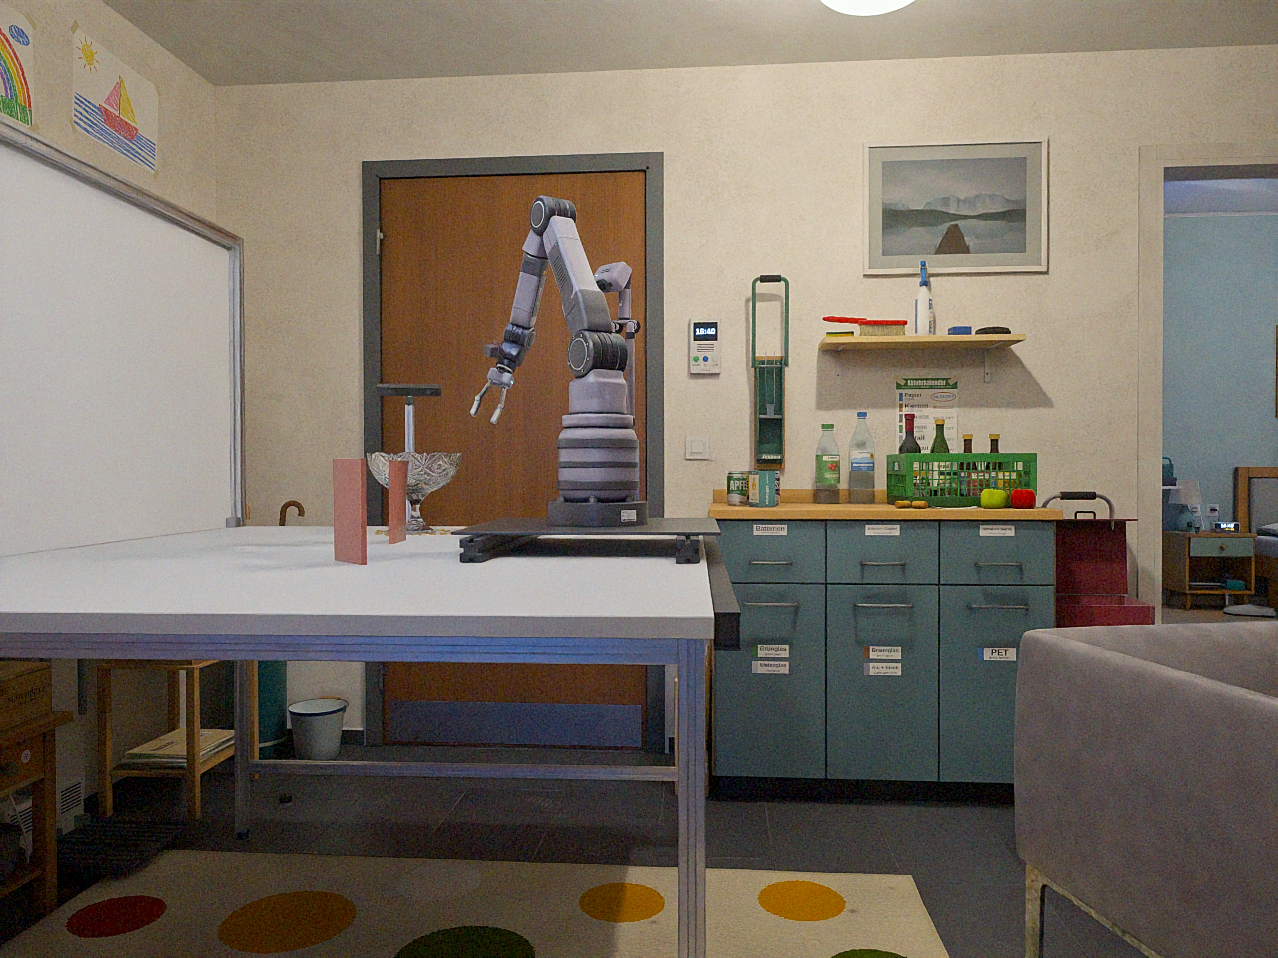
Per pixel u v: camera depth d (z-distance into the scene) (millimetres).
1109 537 3169
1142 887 1453
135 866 2444
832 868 2442
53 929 2112
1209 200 6728
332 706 3488
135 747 3061
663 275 3398
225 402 2611
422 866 2440
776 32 3120
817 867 2448
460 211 3474
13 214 1797
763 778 2972
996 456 2962
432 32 3114
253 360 3551
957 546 2842
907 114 3329
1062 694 1646
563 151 3437
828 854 2530
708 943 2049
